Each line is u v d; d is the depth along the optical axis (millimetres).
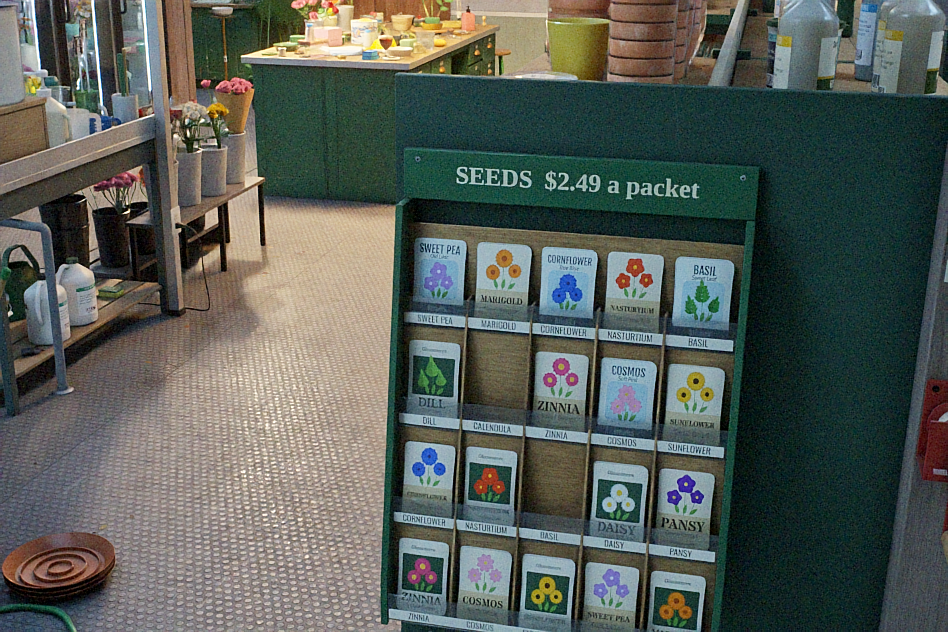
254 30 11866
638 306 1693
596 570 1747
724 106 1624
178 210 5375
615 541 1725
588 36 2235
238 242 6693
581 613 1780
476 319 1736
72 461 4051
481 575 1784
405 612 1812
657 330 1694
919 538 1657
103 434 4259
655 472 1714
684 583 1720
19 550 3378
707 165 1640
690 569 1714
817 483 1764
